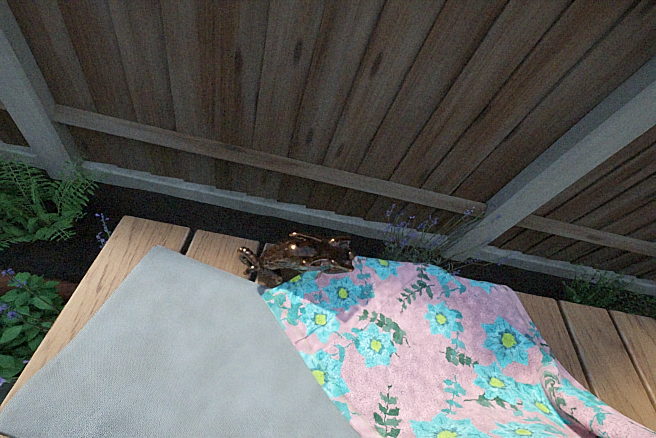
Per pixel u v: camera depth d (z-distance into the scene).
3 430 0.219
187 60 0.734
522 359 0.330
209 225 1.082
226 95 0.799
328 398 0.283
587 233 1.090
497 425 0.255
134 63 0.750
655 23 0.596
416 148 0.879
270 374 0.283
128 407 0.243
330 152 0.916
